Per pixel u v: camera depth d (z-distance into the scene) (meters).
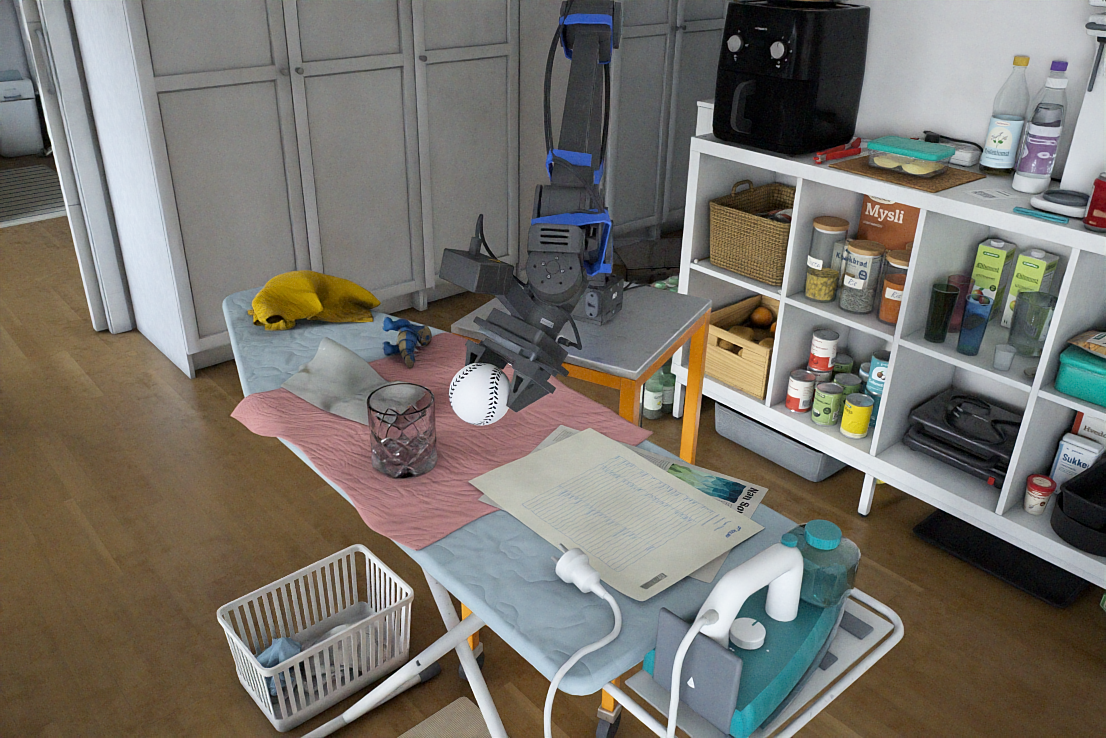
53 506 2.536
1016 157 2.322
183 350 3.198
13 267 4.188
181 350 3.217
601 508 1.082
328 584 2.070
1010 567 2.362
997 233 2.416
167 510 2.530
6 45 6.144
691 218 2.708
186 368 3.234
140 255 3.268
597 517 1.066
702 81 4.444
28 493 2.589
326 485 2.654
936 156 2.181
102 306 3.536
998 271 2.339
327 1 3.057
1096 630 2.161
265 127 3.072
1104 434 2.245
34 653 2.037
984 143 2.373
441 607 1.508
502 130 3.742
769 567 0.807
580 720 1.899
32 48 3.070
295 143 3.151
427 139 3.503
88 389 3.150
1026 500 2.229
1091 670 2.045
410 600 1.942
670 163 4.487
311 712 1.880
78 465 2.723
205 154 2.970
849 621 0.936
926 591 2.280
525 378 0.958
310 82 3.120
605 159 4.214
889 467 2.428
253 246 3.198
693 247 2.749
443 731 1.861
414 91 3.389
